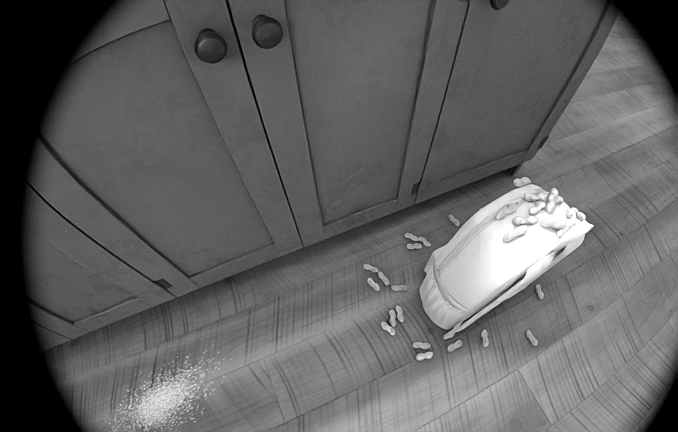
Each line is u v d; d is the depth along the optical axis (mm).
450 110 577
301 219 658
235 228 597
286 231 671
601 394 684
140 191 424
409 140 600
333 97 448
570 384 699
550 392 691
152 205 456
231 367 710
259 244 680
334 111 471
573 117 1226
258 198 545
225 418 652
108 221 427
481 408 676
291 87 396
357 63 417
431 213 949
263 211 581
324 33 361
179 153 407
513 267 481
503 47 503
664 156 1143
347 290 816
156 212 471
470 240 542
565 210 516
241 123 407
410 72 470
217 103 367
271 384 695
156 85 319
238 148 438
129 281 563
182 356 717
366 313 786
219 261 664
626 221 955
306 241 745
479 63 514
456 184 851
